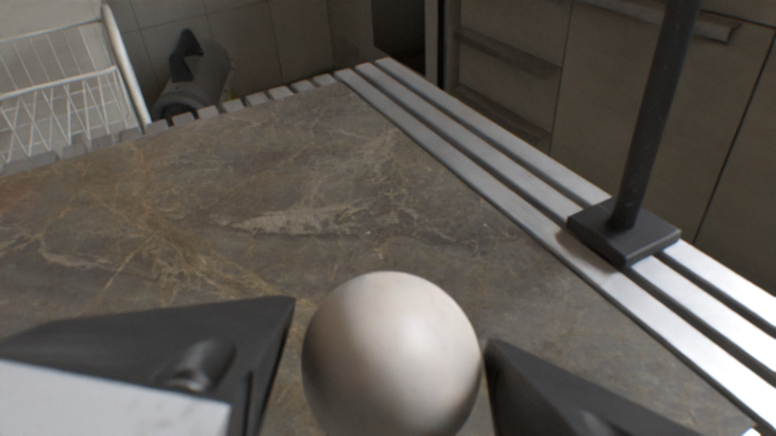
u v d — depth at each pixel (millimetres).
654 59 317
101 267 427
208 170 537
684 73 1000
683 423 277
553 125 1381
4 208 515
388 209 454
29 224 488
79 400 52
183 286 400
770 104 879
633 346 319
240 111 646
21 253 453
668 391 293
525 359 108
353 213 455
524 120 1479
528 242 403
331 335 97
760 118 901
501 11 1416
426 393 95
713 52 937
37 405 50
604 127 1222
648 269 370
